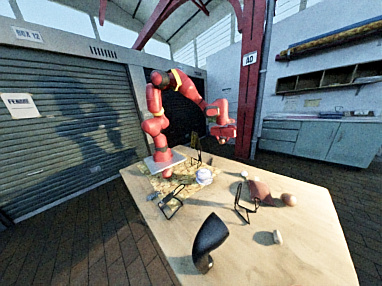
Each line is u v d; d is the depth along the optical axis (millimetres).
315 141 1716
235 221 388
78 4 5366
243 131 2039
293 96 2125
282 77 1956
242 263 280
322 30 1619
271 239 324
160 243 344
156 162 867
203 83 3359
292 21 1806
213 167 743
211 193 527
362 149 1394
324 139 1634
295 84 2043
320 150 1705
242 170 679
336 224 337
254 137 1959
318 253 278
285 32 1911
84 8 5552
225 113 668
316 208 397
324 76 1757
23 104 1139
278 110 2376
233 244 323
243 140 2086
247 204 449
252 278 252
